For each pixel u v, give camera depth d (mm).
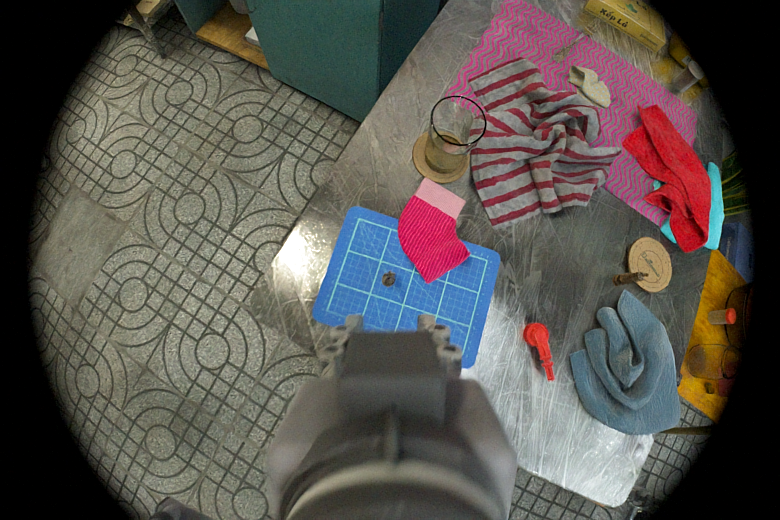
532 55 545
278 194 1233
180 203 1202
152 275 1146
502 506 84
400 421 87
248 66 1332
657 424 424
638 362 405
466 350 441
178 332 1116
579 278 474
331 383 123
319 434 93
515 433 427
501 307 458
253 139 1269
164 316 1122
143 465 1016
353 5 738
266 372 1113
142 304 1124
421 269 437
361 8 735
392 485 69
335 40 887
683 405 1180
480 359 443
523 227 482
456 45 538
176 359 1098
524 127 499
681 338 467
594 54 558
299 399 113
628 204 502
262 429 1076
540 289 467
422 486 69
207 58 1330
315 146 1279
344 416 91
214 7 1260
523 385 440
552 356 450
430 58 528
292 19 885
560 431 431
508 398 435
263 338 1133
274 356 1125
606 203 500
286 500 83
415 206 472
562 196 469
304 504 74
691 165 497
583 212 494
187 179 1222
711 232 481
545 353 428
